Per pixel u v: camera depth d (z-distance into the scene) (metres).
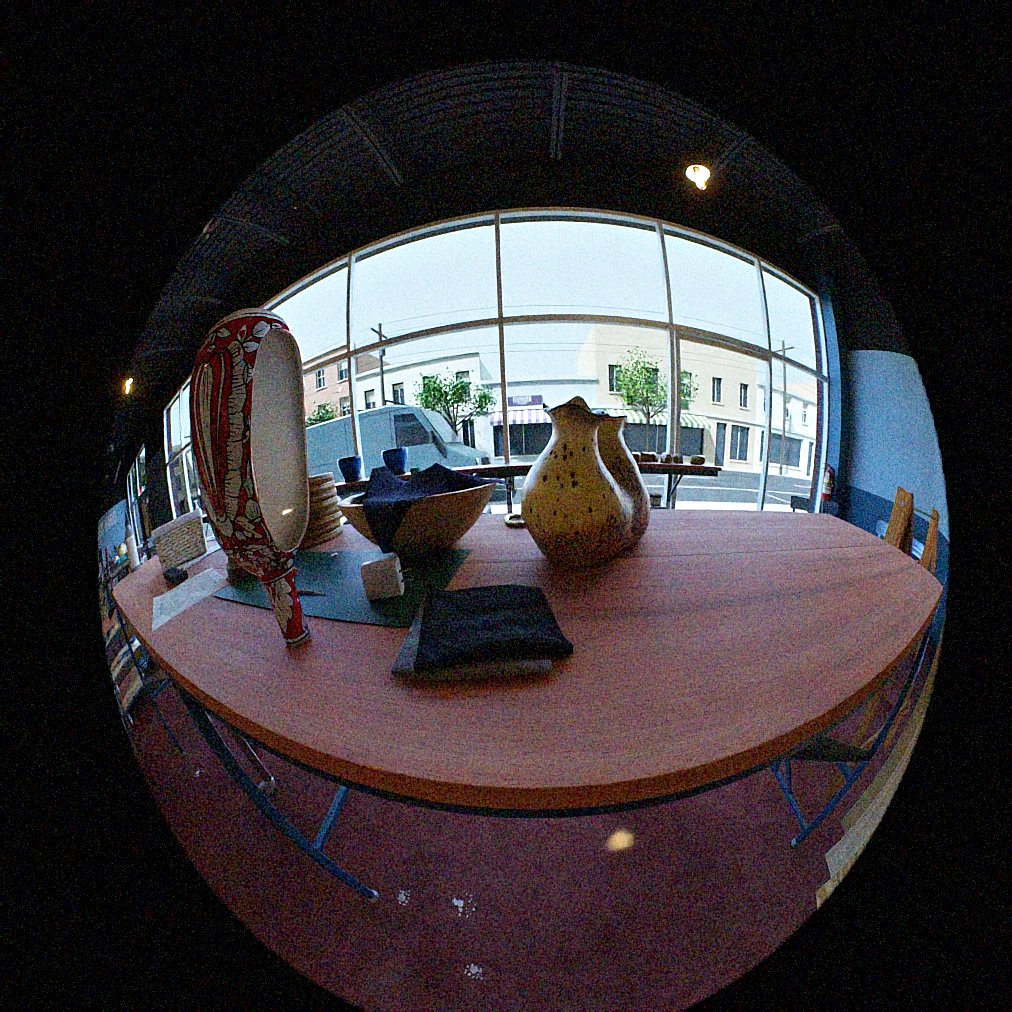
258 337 0.129
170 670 0.160
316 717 0.163
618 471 0.401
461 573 0.392
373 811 0.873
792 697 0.143
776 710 0.139
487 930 0.515
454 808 0.157
